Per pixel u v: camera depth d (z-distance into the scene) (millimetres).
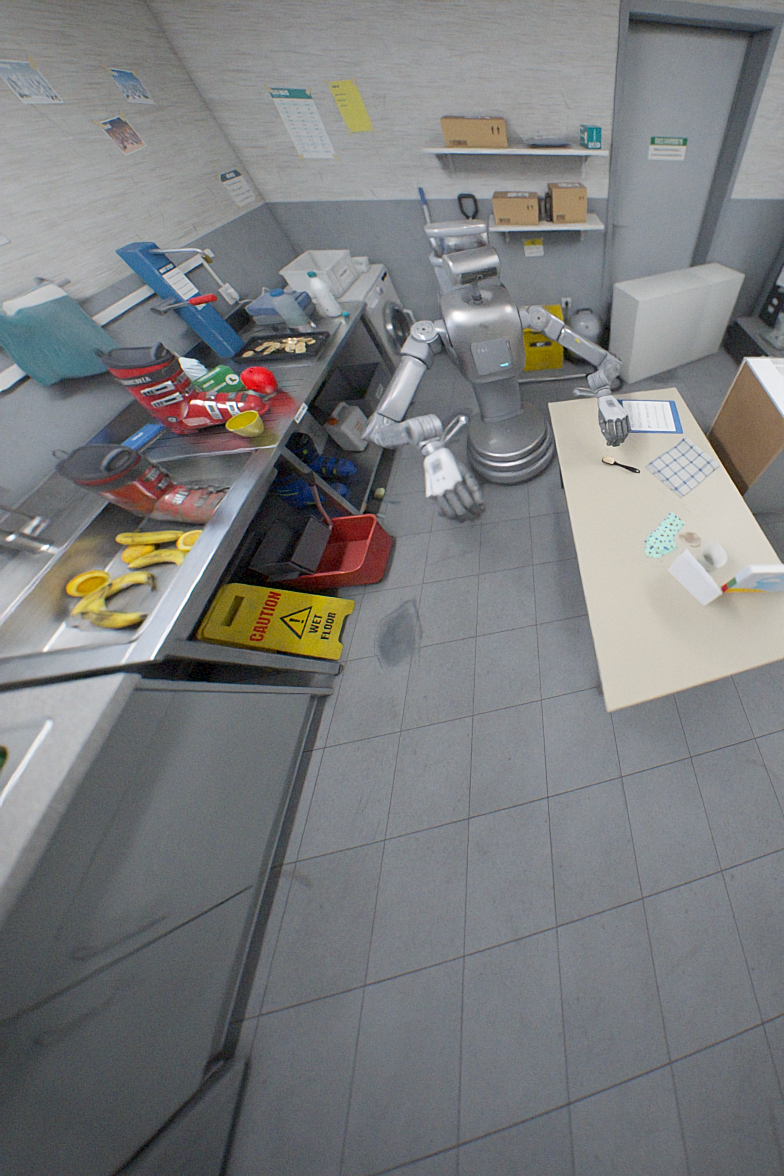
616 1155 746
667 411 1535
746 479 1791
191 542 1004
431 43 1632
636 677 844
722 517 1170
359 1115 767
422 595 1622
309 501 1643
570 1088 805
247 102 1661
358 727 1280
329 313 1781
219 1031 819
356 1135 750
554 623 1560
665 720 1330
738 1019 879
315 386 1414
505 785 1188
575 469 1293
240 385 1371
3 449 889
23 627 797
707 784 1207
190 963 741
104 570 965
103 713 641
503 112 1880
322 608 1415
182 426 1150
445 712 1323
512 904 1007
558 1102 791
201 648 863
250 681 1361
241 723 954
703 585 903
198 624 1347
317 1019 856
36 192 1001
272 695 1069
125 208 1244
